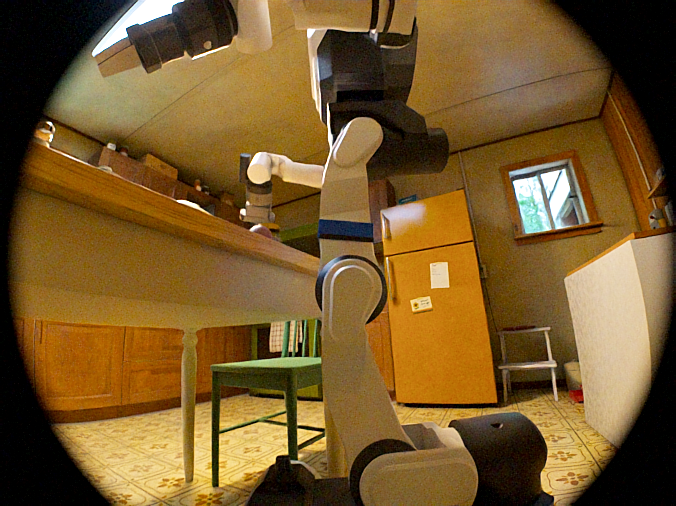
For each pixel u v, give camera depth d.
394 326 2.240
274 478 0.642
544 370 2.261
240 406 2.379
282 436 1.583
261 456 1.289
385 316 2.400
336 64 0.661
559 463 0.931
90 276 0.335
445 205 2.254
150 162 2.613
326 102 0.726
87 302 0.401
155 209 0.392
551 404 1.730
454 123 2.577
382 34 0.471
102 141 2.438
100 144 2.444
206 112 2.280
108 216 0.366
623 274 0.869
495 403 1.962
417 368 2.098
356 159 0.611
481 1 1.482
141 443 1.392
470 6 1.522
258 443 1.470
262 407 2.332
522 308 2.443
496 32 1.684
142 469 1.069
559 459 0.963
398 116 0.673
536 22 1.570
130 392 1.897
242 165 0.921
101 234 0.354
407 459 0.462
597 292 1.093
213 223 0.484
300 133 2.630
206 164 2.987
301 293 0.754
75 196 0.311
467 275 2.074
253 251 0.565
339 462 0.760
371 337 2.419
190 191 2.960
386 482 0.444
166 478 1.012
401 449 0.485
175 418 1.953
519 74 2.014
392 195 3.124
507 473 0.470
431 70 2.007
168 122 2.336
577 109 2.337
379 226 2.878
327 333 0.513
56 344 1.532
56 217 0.305
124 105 2.078
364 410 0.519
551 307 2.337
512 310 2.477
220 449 1.373
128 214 0.372
